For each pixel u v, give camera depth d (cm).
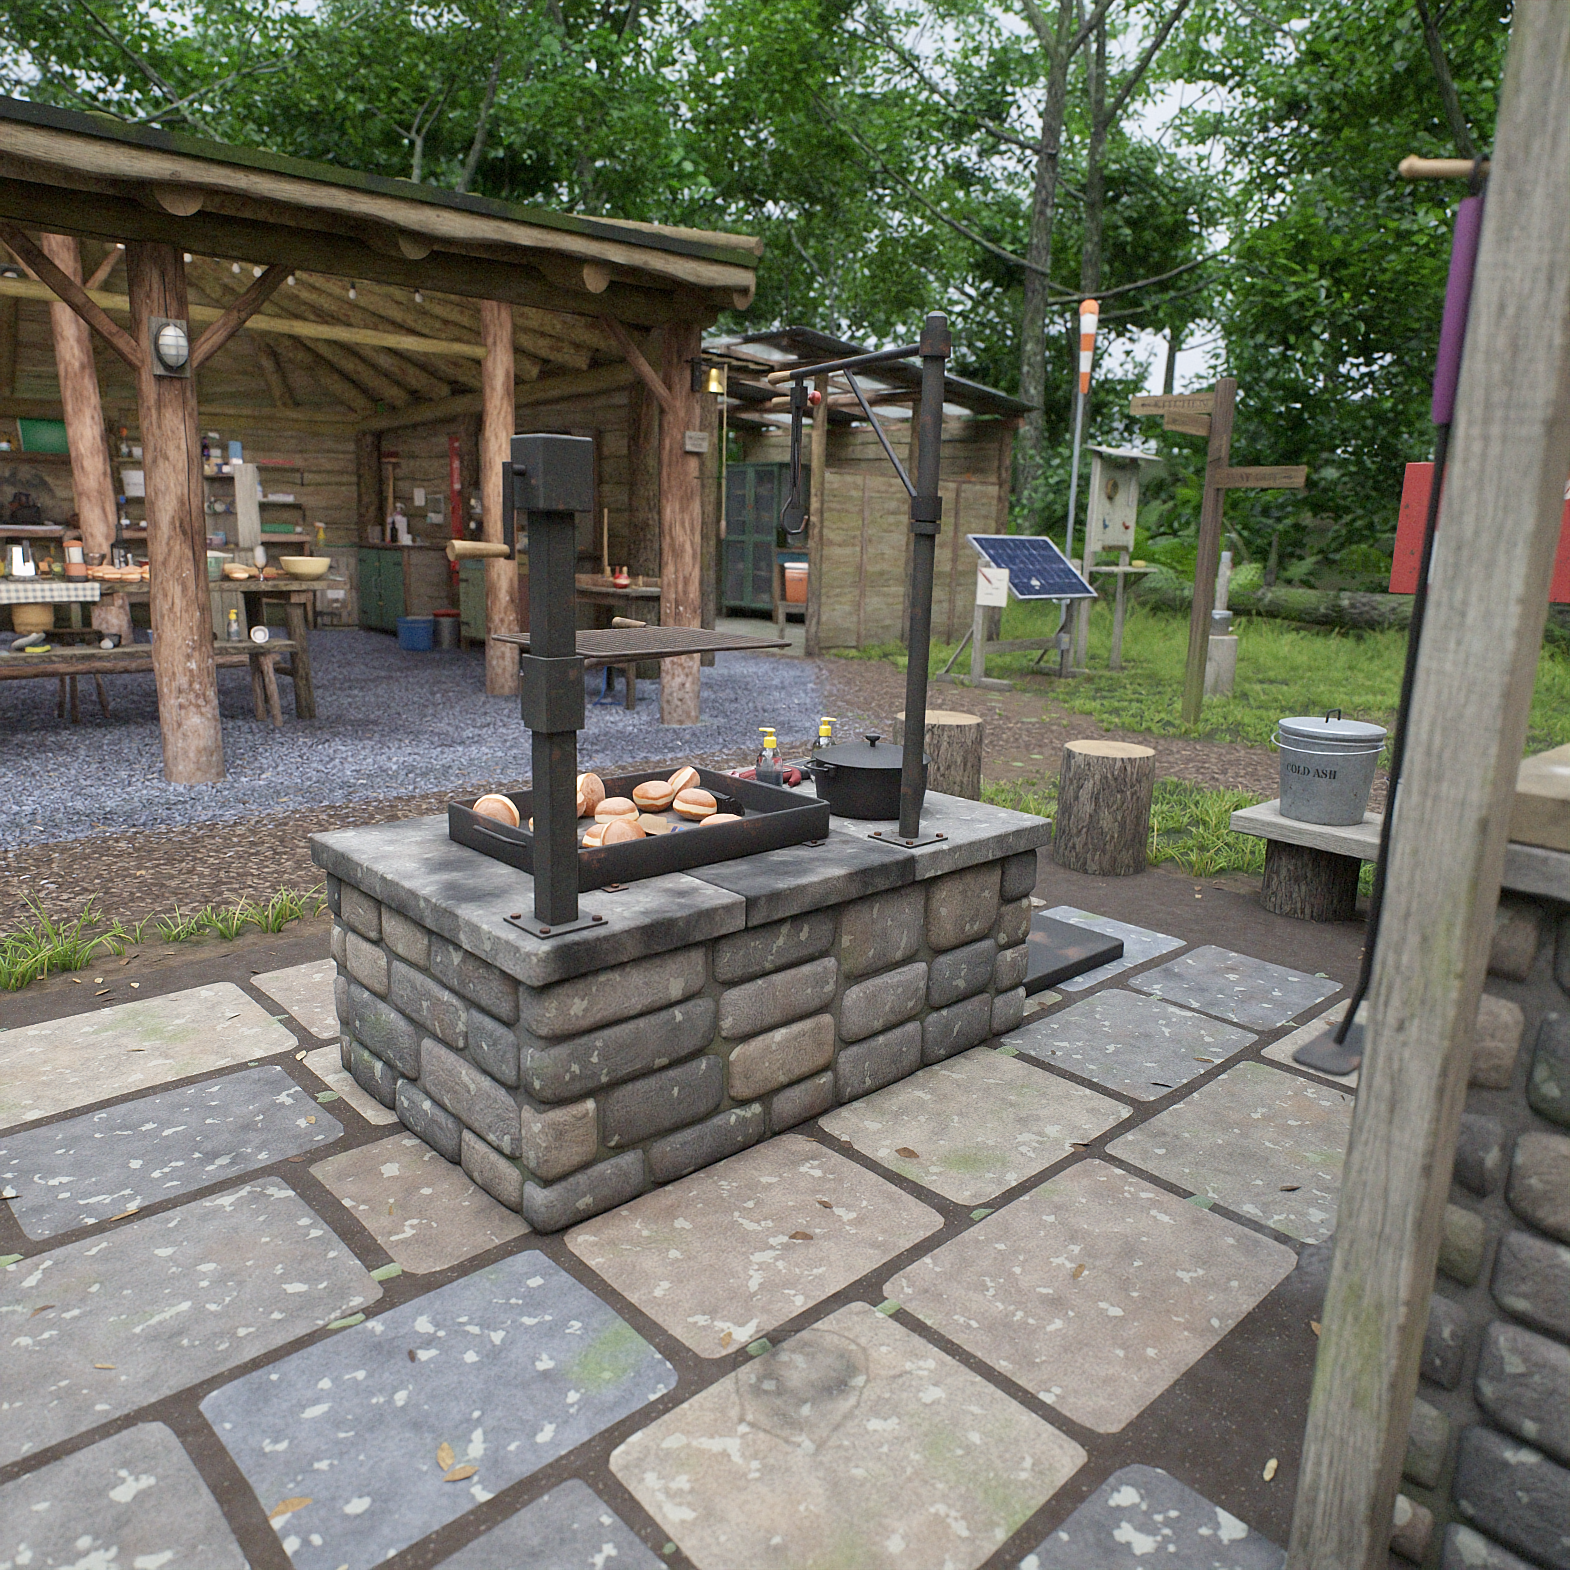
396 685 779.8
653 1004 191.7
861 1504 136.7
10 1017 258.8
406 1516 133.1
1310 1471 121.2
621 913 189.1
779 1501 136.8
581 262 540.1
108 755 534.2
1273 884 360.4
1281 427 1509.3
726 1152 209.6
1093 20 1711.4
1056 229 2677.5
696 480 638.0
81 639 603.1
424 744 582.0
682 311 608.8
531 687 173.9
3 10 2009.8
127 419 1057.8
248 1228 185.5
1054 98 1737.0
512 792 237.6
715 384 610.3
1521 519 96.8
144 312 448.2
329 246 487.0
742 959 204.1
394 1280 174.2
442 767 534.7
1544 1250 116.1
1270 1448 147.3
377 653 956.3
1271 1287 179.0
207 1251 179.4
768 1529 132.9
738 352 1012.7
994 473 1178.4
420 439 1084.7
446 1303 169.3
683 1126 203.0
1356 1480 117.7
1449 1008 105.7
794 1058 217.5
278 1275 174.3
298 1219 188.3
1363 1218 113.8
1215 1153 217.5
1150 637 1202.9
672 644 219.5
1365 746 340.9
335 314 910.6
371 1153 208.4
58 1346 158.2
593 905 192.6
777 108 1767.9
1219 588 958.1
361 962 223.6
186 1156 205.4
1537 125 92.6
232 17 2289.6
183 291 455.1
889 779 251.6
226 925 320.4
